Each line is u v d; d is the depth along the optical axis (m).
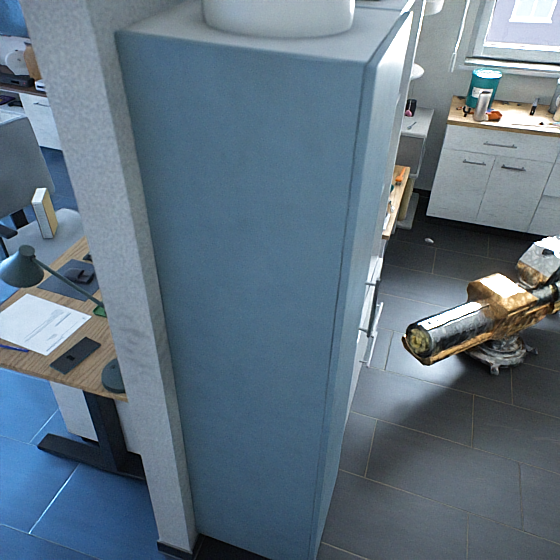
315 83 0.801
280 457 1.455
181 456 1.593
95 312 1.901
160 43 0.845
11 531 2.014
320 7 0.855
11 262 1.465
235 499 1.679
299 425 1.340
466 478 2.212
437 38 3.432
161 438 1.501
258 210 0.977
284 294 1.084
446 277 3.287
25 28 4.285
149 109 0.923
